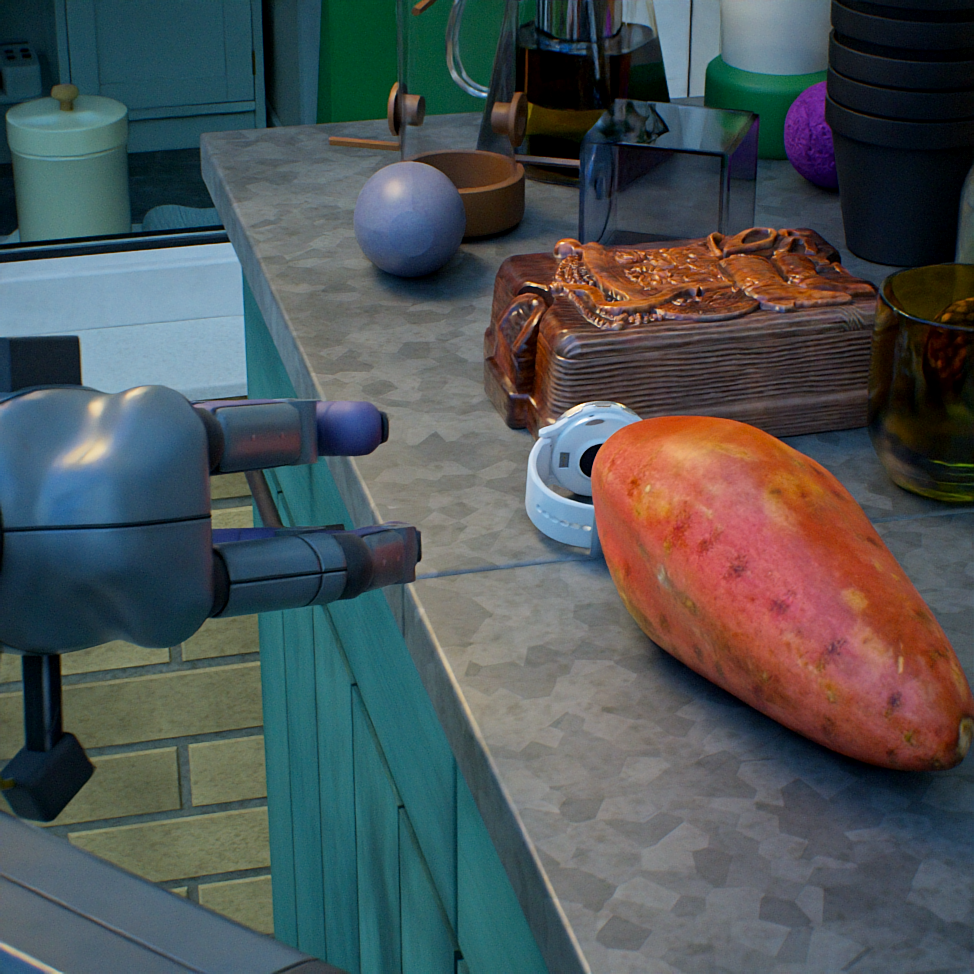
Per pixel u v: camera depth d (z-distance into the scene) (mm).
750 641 801
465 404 1082
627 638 888
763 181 1370
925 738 772
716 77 1407
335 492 1206
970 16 1173
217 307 1939
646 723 834
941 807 786
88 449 692
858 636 781
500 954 925
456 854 999
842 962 710
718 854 761
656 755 815
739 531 811
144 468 688
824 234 1289
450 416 1070
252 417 743
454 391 1095
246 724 2043
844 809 785
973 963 709
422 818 1062
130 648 1983
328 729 1323
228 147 1423
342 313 1182
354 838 1272
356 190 1352
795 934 723
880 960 711
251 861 2108
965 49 1179
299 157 1406
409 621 925
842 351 1045
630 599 864
